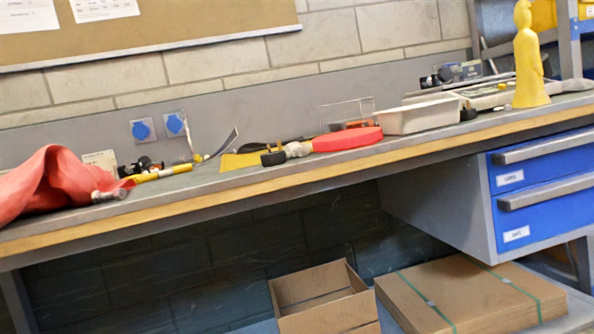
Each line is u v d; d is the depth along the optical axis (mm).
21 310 1080
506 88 867
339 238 1388
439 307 1057
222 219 1271
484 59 1399
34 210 604
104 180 665
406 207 1101
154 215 549
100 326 1207
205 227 1259
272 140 1266
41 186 595
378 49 1350
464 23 1428
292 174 595
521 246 773
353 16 1314
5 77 1071
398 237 1451
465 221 813
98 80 1132
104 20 1105
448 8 1404
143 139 1117
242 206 621
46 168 591
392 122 714
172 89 1188
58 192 629
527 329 1001
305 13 1270
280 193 635
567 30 1047
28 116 1095
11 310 1074
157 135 1172
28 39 1062
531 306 1001
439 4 1393
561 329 977
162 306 1250
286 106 1267
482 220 752
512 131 695
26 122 1096
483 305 1026
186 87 1198
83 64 1117
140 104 1168
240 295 1315
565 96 850
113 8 1107
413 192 1033
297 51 1276
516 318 1000
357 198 1390
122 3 1112
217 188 567
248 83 1246
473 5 1383
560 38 1072
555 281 1197
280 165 624
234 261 1297
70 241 560
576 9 1038
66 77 1109
